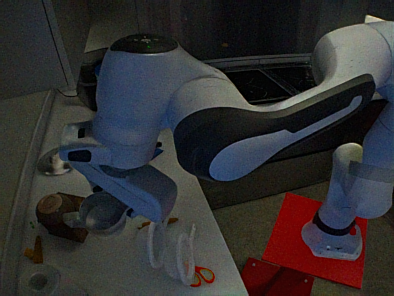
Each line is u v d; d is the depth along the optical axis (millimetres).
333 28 1840
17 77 625
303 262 794
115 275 728
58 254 778
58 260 761
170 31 1604
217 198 1861
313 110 260
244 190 1878
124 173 390
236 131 242
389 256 1575
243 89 1601
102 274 729
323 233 771
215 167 257
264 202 2036
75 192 989
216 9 1563
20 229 824
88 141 328
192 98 281
